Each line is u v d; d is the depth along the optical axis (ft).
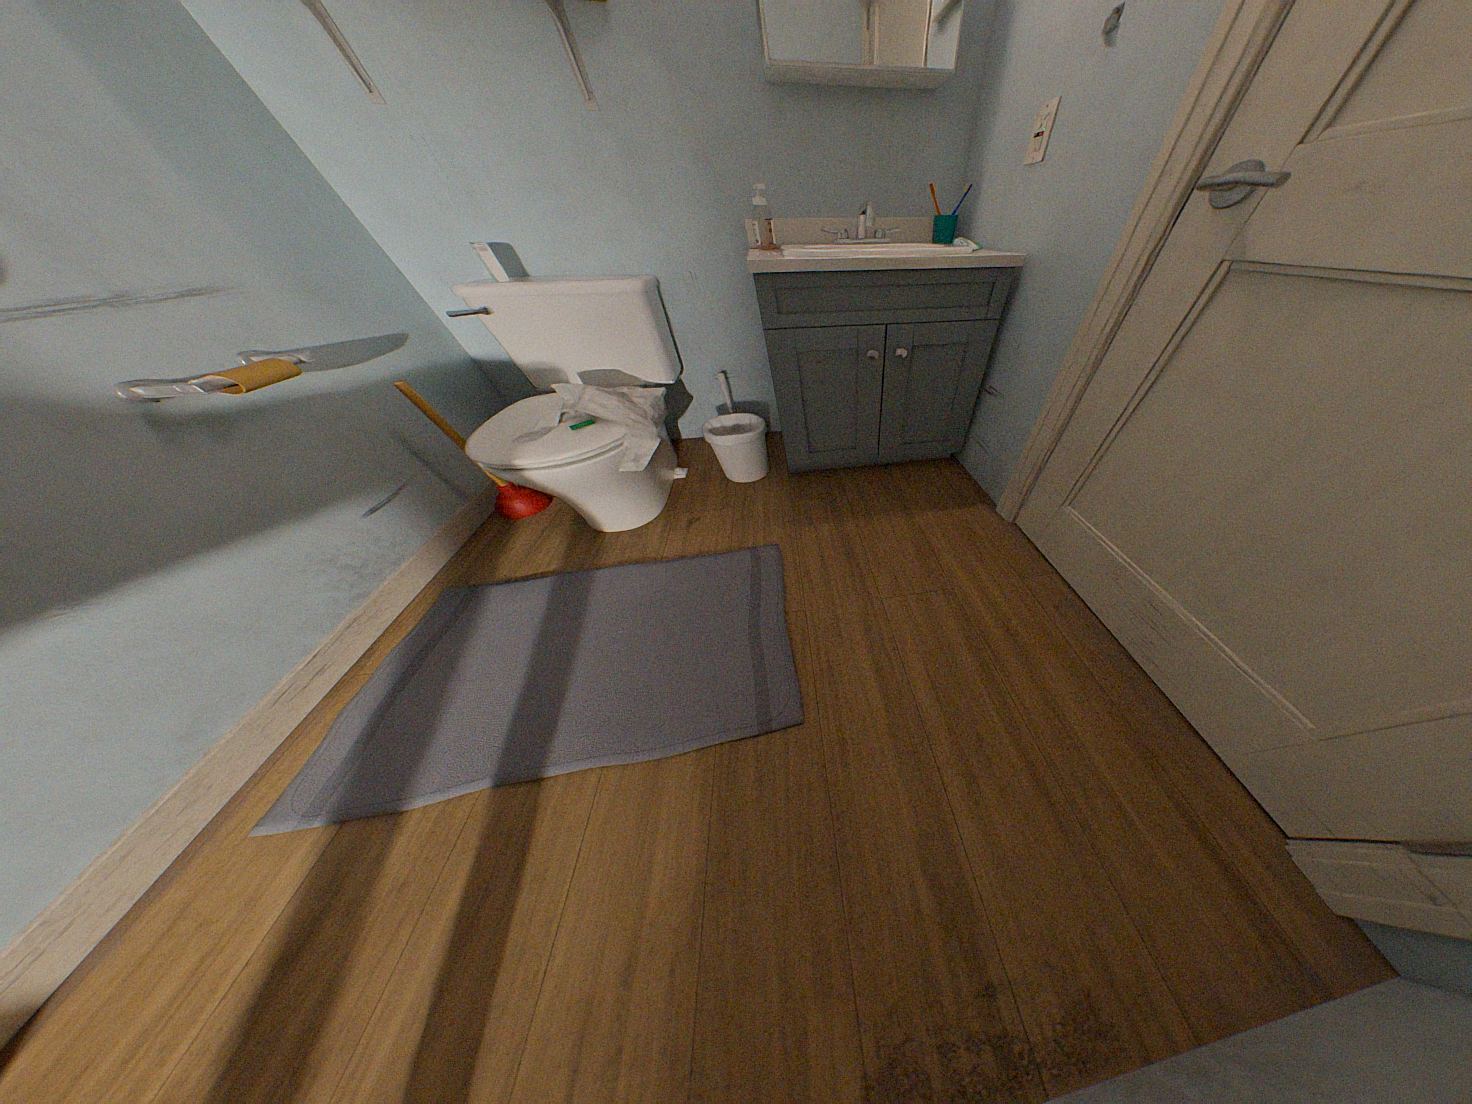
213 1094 1.293
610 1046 1.365
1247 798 1.941
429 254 3.334
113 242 1.901
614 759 2.073
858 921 1.606
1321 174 1.355
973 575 3.179
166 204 2.093
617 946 1.554
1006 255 2.803
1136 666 2.521
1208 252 1.733
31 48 1.763
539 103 2.802
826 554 3.390
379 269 3.197
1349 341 1.376
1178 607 2.169
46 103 1.778
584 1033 1.387
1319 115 1.347
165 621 1.873
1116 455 2.447
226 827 1.868
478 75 2.661
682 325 4.133
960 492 4.159
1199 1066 1.278
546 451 2.603
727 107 2.978
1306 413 1.521
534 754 2.095
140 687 1.776
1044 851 1.782
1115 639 2.685
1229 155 1.602
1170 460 2.101
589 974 1.496
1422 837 1.369
